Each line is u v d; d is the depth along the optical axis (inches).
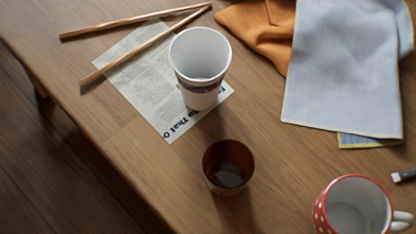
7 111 52.03
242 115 32.98
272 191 31.16
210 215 30.52
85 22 35.29
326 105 33.29
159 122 32.65
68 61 34.13
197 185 31.19
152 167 31.54
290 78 33.86
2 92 52.80
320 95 33.54
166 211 30.55
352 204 30.65
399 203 31.07
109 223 48.07
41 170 49.82
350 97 33.51
